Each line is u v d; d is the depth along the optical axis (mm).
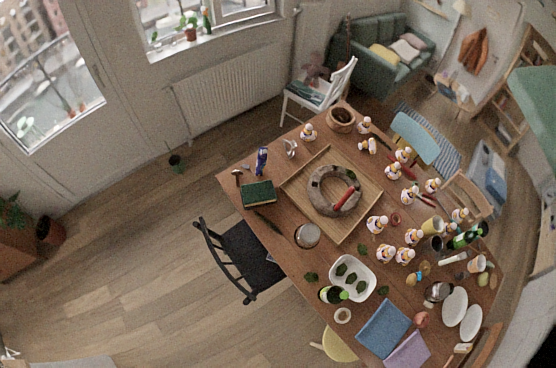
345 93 2127
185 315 1149
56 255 1309
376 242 749
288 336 1049
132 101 1431
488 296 422
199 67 1545
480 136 1941
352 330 546
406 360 397
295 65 2168
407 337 469
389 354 438
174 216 1607
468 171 1594
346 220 815
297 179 945
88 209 1621
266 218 852
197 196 1711
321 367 871
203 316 1151
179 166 1775
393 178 900
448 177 1636
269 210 872
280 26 1756
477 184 1366
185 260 1398
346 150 1034
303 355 949
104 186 1766
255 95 2055
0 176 896
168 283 1287
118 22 1000
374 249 733
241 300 1224
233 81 1767
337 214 812
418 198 841
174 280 1303
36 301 967
